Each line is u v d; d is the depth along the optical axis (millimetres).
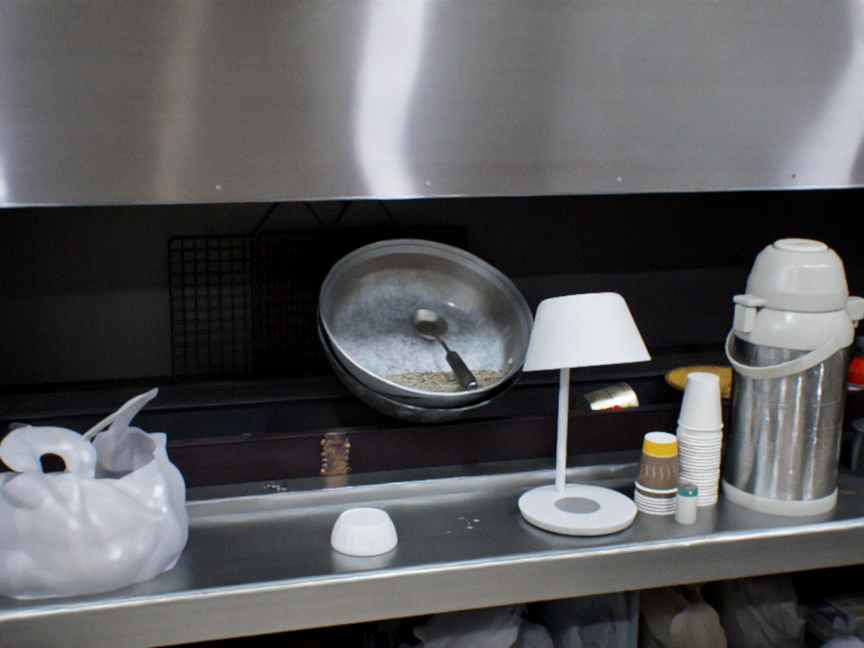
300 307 2278
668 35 1880
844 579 2757
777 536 1948
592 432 2177
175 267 2196
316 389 2255
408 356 2152
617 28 1854
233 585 1723
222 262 2217
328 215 2251
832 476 2017
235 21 1698
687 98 1914
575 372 2394
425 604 1802
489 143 1842
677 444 2042
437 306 2257
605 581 1879
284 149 1757
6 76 1635
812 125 1987
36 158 1669
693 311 2509
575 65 1850
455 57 1797
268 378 2232
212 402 2189
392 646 2345
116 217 2147
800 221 2528
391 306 2233
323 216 2249
